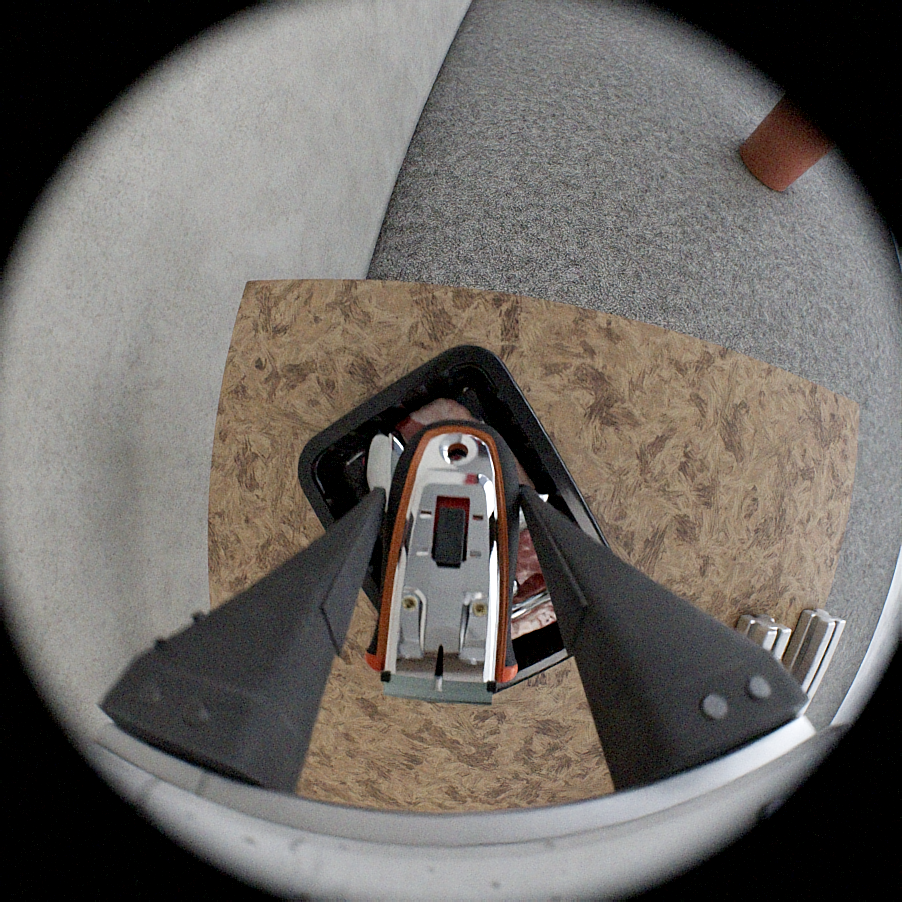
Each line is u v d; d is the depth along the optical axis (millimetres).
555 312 233
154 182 234
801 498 215
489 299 236
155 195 244
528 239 948
